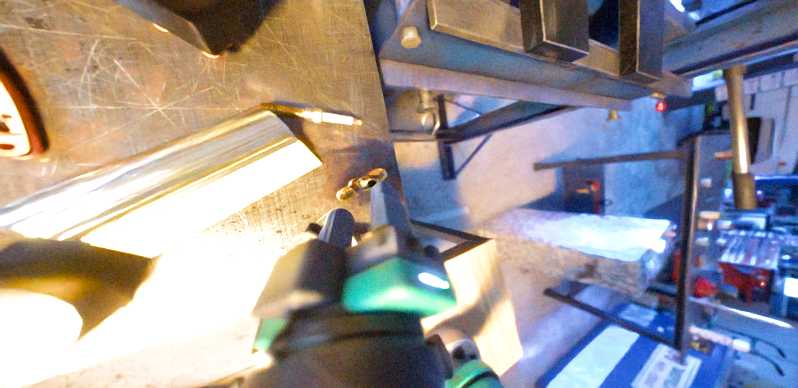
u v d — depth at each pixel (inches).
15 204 3.96
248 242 6.63
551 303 85.11
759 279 121.45
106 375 29.01
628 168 111.42
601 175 78.90
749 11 16.01
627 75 12.69
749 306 134.73
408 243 3.75
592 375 83.33
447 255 16.74
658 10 12.95
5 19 4.34
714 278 59.74
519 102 32.65
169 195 5.11
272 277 3.02
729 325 122.68
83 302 4.28
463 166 49.49
